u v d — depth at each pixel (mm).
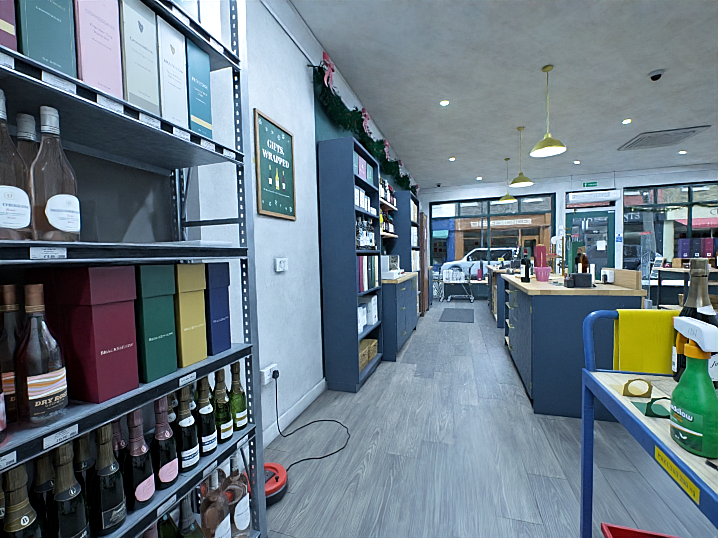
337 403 2659
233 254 1210
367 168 3318
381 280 3629
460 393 2785
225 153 1171
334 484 1711
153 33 921
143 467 880
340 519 1480
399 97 3640
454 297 8458
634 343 936
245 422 1288
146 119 879
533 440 2059
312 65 2662
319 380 2869
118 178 1216
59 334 817
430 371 3329
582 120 4408
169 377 950
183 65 1022
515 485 1665
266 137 2119
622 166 6912
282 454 1985
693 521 1408
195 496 1503
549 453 1921
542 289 2343
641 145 5447
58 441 681
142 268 889
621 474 1721
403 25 2494
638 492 1589
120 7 838
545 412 2378
